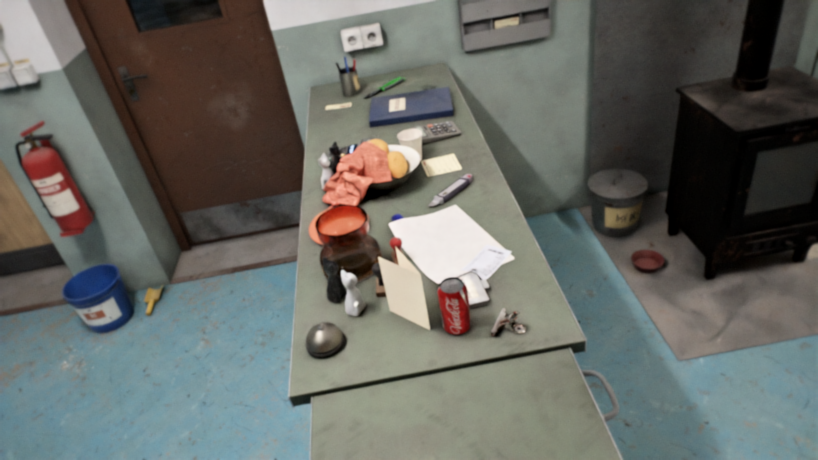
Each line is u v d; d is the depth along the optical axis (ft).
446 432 3.481
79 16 8.581
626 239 9.477
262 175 10.502
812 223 7.900
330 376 3.928
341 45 8.306
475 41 8.382
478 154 6.117
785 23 8.781
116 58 9.070
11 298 10.686
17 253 11.073
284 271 10.143
